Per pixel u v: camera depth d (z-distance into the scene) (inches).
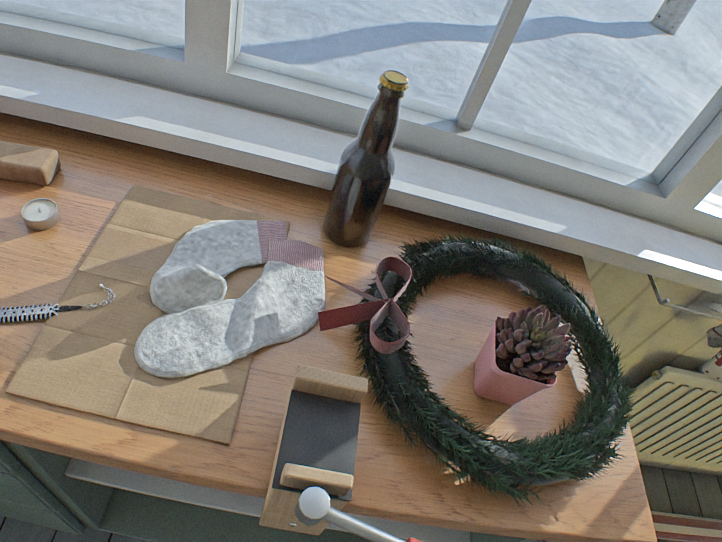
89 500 32.25
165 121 24.39
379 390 18.39
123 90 25.30
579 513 18.17
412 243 23.75
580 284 27.24
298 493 13.63
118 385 16.97
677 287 32.62
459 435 17.23
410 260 22.60
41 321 17.87
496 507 17.60
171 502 38.19
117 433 16.01
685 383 37.63
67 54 25.21
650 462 56.18
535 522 17.55
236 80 25.79
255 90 26.16
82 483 30.27
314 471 12.97
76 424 15.82
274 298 20.83
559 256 28.42
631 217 29.65
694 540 49.76
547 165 27.97
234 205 24.51
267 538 38.28
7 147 21.69
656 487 55.19
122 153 25.00
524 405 20.92
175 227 22.44
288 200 25.74
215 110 26.04
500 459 16.64
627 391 21.39
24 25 24.23
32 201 20.75
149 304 19.46
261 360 19.26
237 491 16.63
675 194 28.43
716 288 28.40
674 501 54.45
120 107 24.28
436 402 17.87
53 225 20.82
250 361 18.97
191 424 16.77
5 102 23.07
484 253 24.29
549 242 26.99
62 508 30.05
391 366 18.63
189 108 25.61
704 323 35.30
